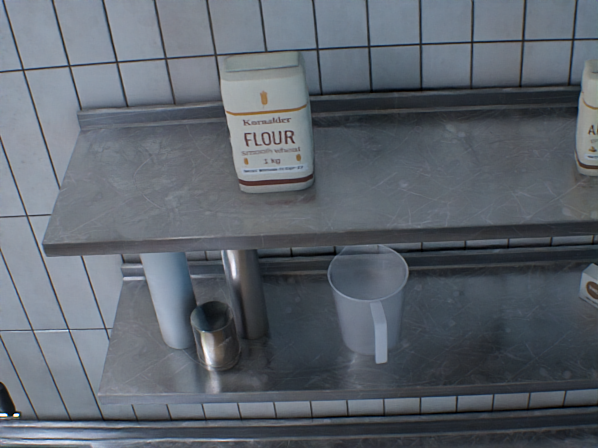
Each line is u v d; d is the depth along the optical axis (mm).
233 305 1548
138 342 1604
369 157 1375
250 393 1506
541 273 1642
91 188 1378
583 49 1388
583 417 1959
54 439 2075
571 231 1250
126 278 1720
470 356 1519
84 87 1468
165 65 1437
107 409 2033
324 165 1370
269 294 1663
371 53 1411
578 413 1951
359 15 1368
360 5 1356
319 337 1579
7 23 1390
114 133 1477
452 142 1385
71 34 1402
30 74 1453
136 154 1430
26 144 1548
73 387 1985
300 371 1528
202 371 1545
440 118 1432
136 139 1459
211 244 1288
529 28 1369
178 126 1475
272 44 1406
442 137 1396
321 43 1402
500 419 1968
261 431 2020
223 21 1382
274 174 1312
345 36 1393
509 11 1351
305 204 1309
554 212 1254
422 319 1588
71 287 1776
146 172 1394
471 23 1370
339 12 1365
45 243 1299
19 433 2069
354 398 1506
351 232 1265
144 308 1663
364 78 1442
